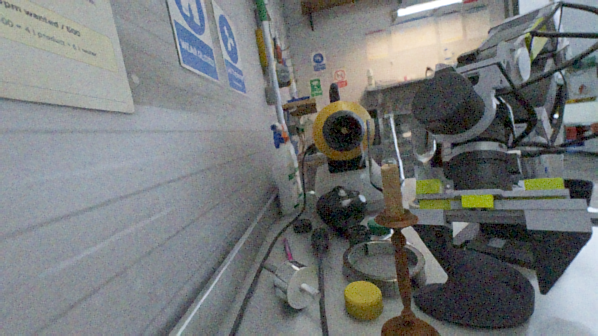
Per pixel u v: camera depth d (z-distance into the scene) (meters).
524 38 0.332
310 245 0.502
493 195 0.268
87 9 0.227
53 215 0.175
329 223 0.517
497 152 0.282
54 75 0.189
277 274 0.335
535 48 0.341
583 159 3.612
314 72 2.708
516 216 0.261
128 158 0.250
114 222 0.223
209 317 0.293
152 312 0.249
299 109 1.555
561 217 0.230
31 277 0.157
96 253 0.202
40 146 0.174
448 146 2.057
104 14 0.246
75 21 0.213
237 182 0.538
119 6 0.271
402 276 0.240
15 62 0.165
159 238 0.276
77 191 0.194
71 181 0.191
